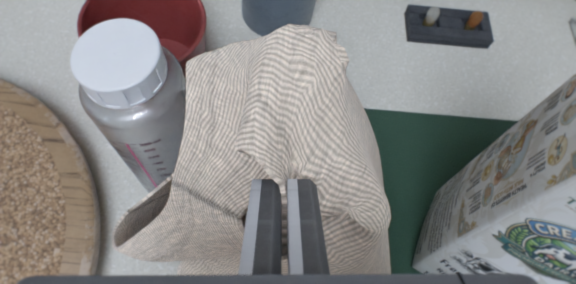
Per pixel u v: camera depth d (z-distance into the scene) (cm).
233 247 18.1
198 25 38.2
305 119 15.5
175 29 41.7
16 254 30.4
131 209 27.2
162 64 23.4
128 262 34.1
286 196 14.3
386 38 45.7
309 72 15.3
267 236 11.6
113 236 26.6
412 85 43.4
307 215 12.6
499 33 47.2
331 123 15.9
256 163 17.7
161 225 21.7
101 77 22.0
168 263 34.3
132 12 39.6
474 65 45.1
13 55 41.3
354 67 43.8
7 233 30.9
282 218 14.3
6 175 32.7
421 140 40.5
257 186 14.3
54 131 34.6
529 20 48.4
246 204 16.7
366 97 42.4
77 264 30.5
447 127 41.3
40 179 32.8
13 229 31.1
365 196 16.1
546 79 45.0
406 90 43.1
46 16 43.5
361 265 18.5
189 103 19.5
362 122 20.3
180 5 38.8
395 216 37.1
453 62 45.0
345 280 8.4
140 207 28.2
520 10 48.9
